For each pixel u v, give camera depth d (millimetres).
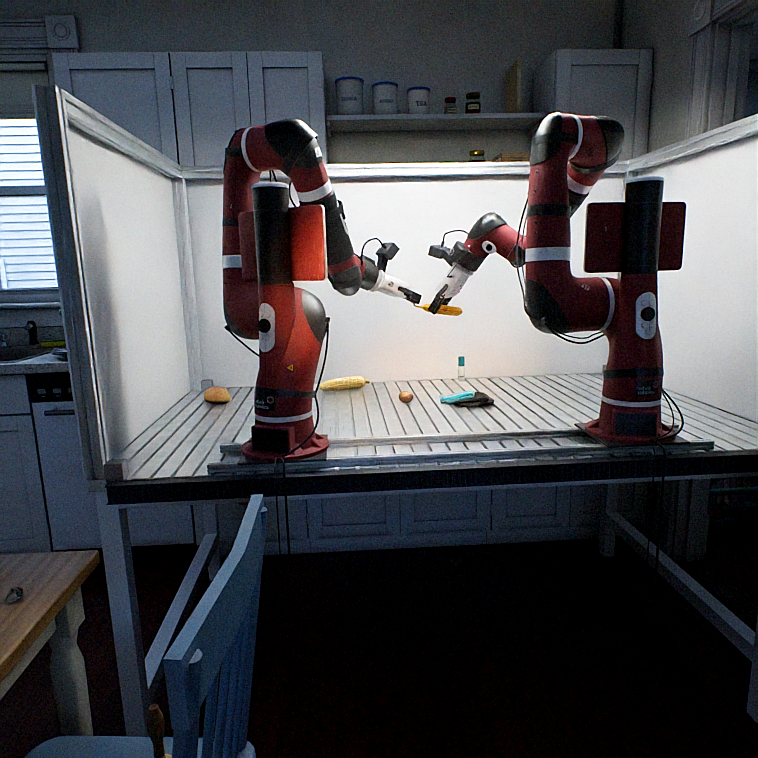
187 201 2135
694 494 2398
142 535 2481
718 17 2031
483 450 1378
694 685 1754
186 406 2005
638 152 2550
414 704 1707
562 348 2348
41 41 2602
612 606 2164
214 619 648
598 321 1427
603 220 1369
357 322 2268
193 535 2497
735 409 1702
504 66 2749
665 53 2388
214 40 2658
